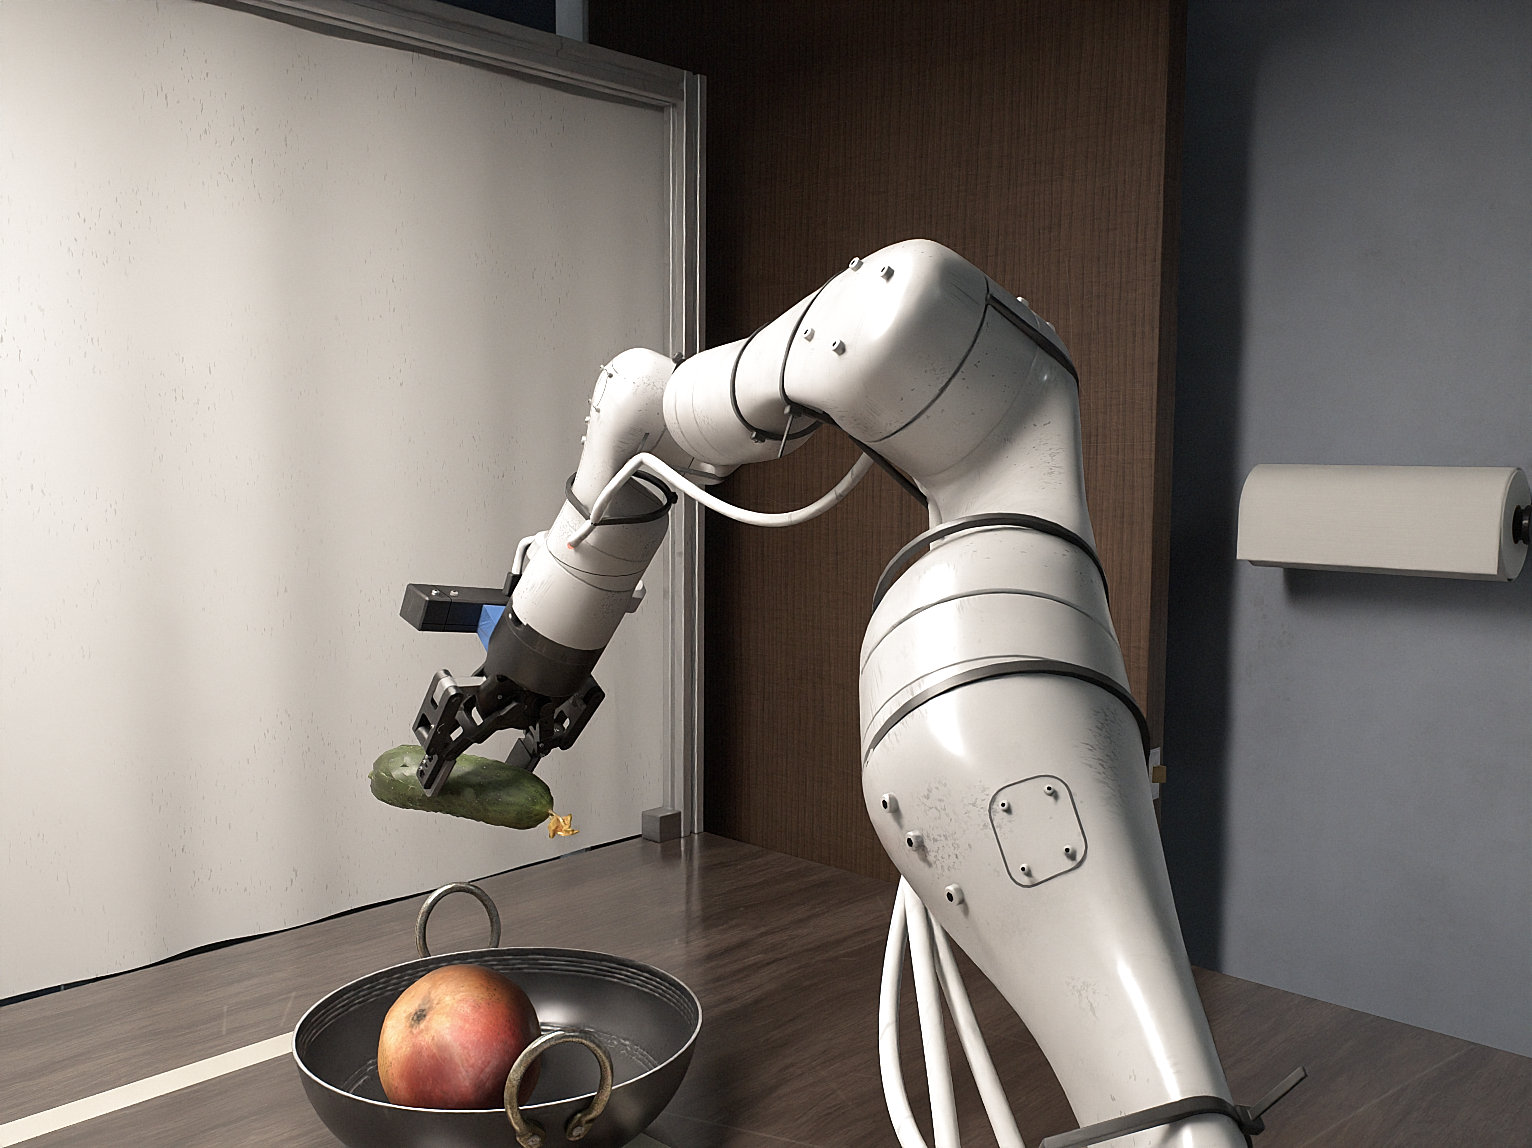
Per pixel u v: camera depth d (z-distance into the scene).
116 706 1.356
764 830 2.040
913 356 0.580
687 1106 1.106
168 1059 1.183
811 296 0.673
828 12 1.869
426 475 1.592
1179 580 1.822
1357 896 1.696
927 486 0.641
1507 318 1.550
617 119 1.769
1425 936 1.647
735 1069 1.173
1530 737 1.561
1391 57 1.613
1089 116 1.614
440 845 1.641
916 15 1.772
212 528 1.422
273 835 1.486
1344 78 1.649
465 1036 0.999
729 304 2.026
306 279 1.478
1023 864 0.393
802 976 1.380
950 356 0.584
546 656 0.954
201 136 1.384
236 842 1.464
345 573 1.537
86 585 1.329
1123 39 1.580
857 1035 1.242
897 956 0.519
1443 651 1.615
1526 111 1.526
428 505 1.596
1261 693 1.759
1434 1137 1.066
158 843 1.400
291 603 1.484
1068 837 0.391
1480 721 1.594
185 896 1.430
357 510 1.542
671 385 0.826
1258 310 1.732
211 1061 1.179
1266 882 1.770
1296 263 1.698
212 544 1.424
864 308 0.595
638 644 1.853
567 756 1.780
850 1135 1.062
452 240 1.596
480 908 1.573
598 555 0.922
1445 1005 1.637
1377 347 1.642
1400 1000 1.670
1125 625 1.621
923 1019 0.438
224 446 1.423
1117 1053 0.357
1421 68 1.593
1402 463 1.632
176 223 1.374
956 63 1.735
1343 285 1.664
